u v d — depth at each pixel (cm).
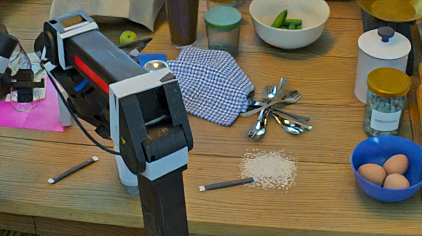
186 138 98.1
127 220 131.9
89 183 138.5
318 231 125.4
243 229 128.1
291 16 182.3
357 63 154.8
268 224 127.1
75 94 118.7
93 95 120.0
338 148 143.3
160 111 98.9
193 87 159.4
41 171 141.9
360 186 128.1
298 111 154.2
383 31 149.4
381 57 147.0
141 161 95.0
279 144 145.5
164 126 97.6
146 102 97.1
